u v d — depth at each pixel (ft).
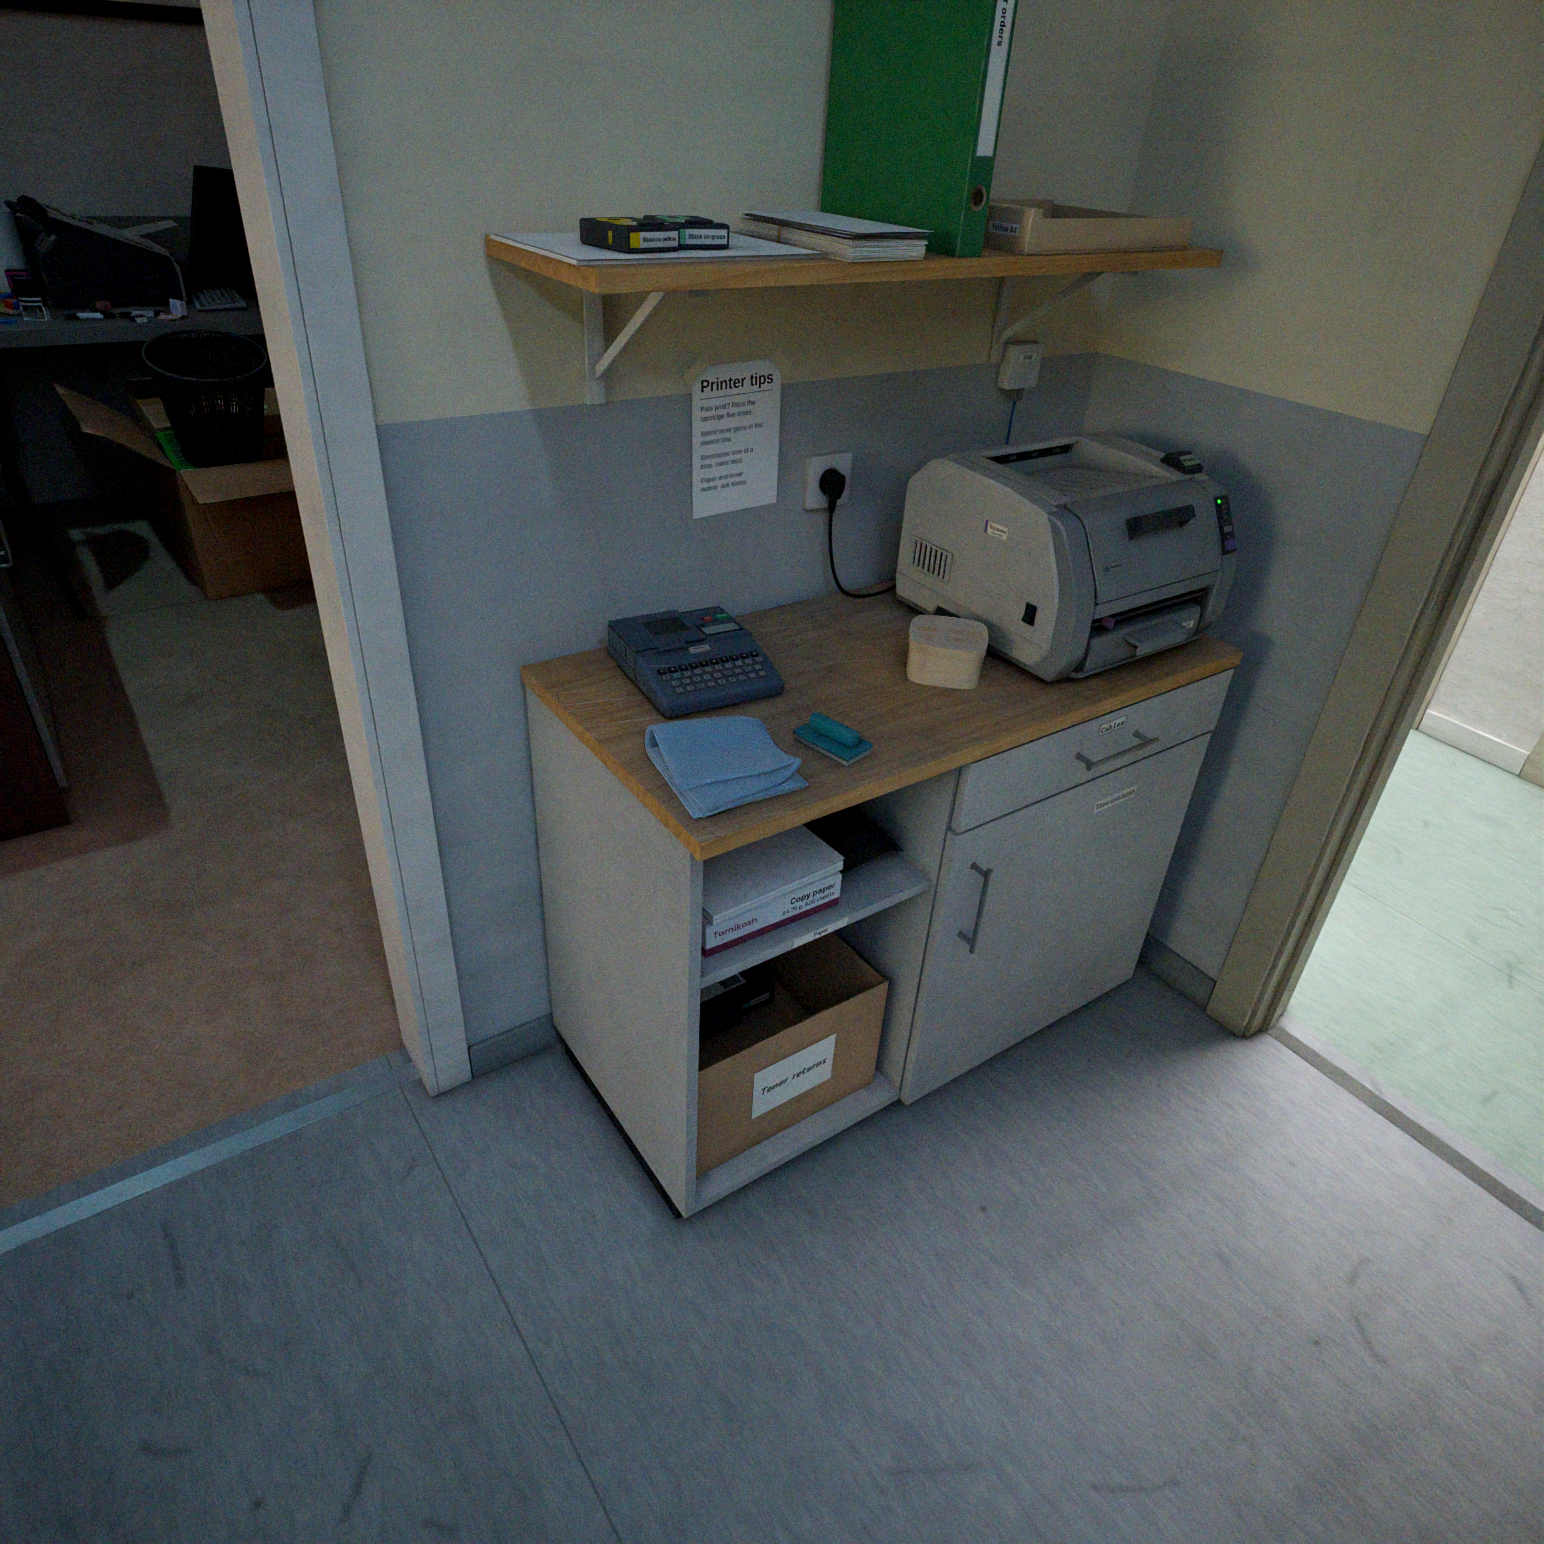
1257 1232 5.324
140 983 6.353
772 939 4.474
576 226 4.037
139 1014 6.146
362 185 3.569
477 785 5.000
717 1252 5.073
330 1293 4.800
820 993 5.875
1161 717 5.202
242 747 8.625
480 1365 4.566
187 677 9.563
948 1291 4.968
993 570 4.889
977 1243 5.188
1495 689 9.344
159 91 11.886
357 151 3.514
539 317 4.121
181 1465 4.178
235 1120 5.562
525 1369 4.562
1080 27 4.919
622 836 4.322
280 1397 4.412
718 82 4.086
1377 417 4.889
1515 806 8.913
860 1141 5.663
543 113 3.783
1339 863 5.803
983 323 5.439
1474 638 9.373
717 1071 4.791
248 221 3.705
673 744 4.069
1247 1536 4.168
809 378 4.983
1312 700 5.530
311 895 7.118
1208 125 5.168
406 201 3.667
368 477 3.999
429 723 4.695
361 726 4.507
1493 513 4.723
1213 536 5.033
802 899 4.522
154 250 11.483
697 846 3.715
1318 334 5.006
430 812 4.874
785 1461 4.308
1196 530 4.965
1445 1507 4.295
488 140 3.723
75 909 6.875
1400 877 7.963
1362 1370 4.756
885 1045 5.617
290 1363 4.530
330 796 8.106
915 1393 4.565
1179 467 5.136
